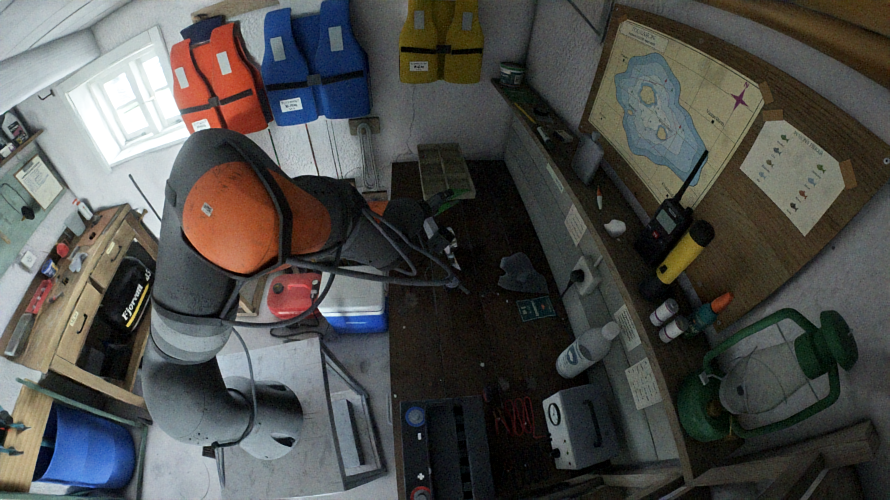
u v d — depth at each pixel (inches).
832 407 5.29
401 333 33.07
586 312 30.86
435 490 17.83
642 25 15.87
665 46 14.50
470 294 36.89
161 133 41.89
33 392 16.46
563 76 31.29
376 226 18.42
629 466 21.75
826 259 6.69
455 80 38.96
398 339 32.57
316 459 24.30
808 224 7.41
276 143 47.37
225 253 8.95
